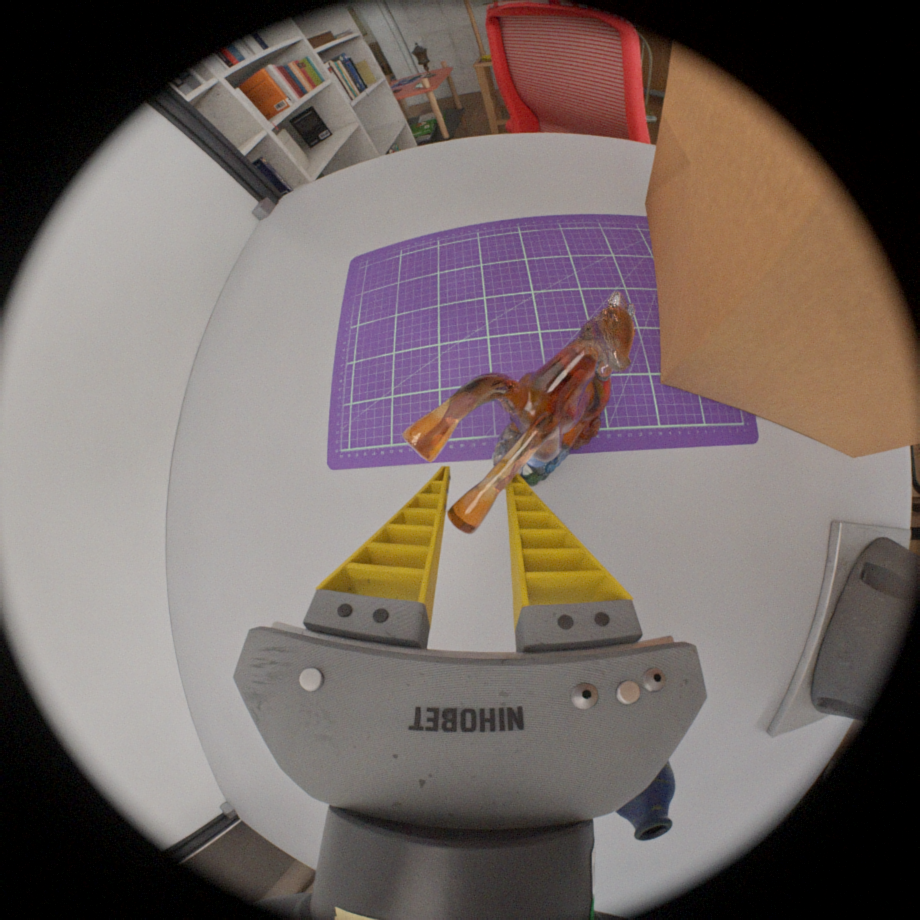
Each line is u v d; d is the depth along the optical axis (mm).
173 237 285
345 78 439
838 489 152
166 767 237
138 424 336
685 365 182
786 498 179
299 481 315
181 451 407
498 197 294
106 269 186
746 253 79
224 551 345
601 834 165
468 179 311
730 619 185
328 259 353
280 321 361
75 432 213
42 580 133
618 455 234
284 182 523
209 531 359
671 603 206
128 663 267
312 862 256
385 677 54
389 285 312
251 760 313
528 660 58
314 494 307
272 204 440
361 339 311
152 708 282
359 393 303
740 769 130
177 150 175
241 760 321
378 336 305
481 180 305
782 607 165
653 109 936
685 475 216
